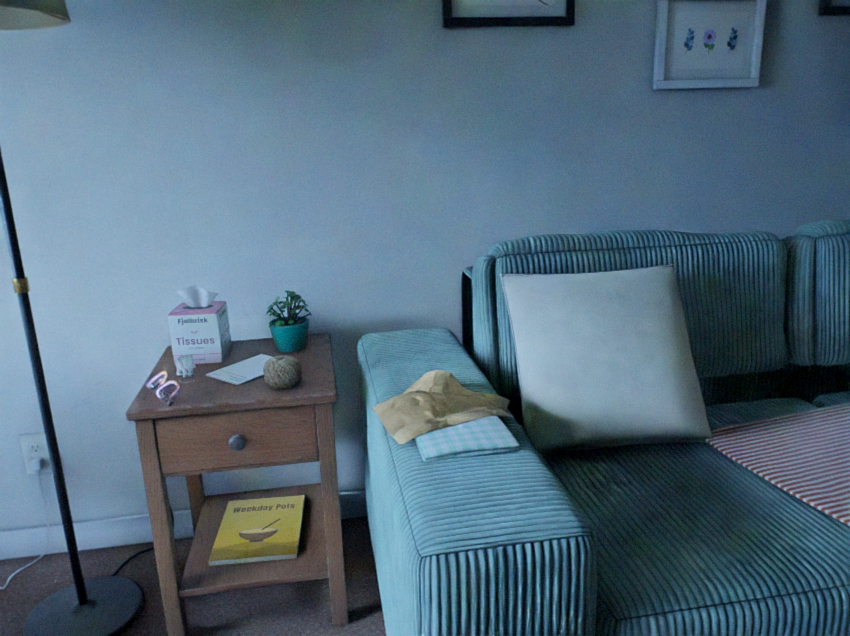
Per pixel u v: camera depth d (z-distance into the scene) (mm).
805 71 1905
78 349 1773
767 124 1927
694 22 1805
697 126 1895
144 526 1918
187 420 1400
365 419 1537
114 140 1658
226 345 1675
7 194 1372
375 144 1763
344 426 1952
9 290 1707
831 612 1000
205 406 1385
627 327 1418
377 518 1393
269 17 1644
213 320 1601
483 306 1552
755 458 1346
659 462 1366
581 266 1551
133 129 1658
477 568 875
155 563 1839
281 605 1662
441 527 909
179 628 1519
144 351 1802
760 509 1190
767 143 1942
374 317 1883
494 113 1793
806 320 1682
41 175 1651
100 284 1739
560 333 1408
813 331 1693
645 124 1868
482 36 1737
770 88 1901
